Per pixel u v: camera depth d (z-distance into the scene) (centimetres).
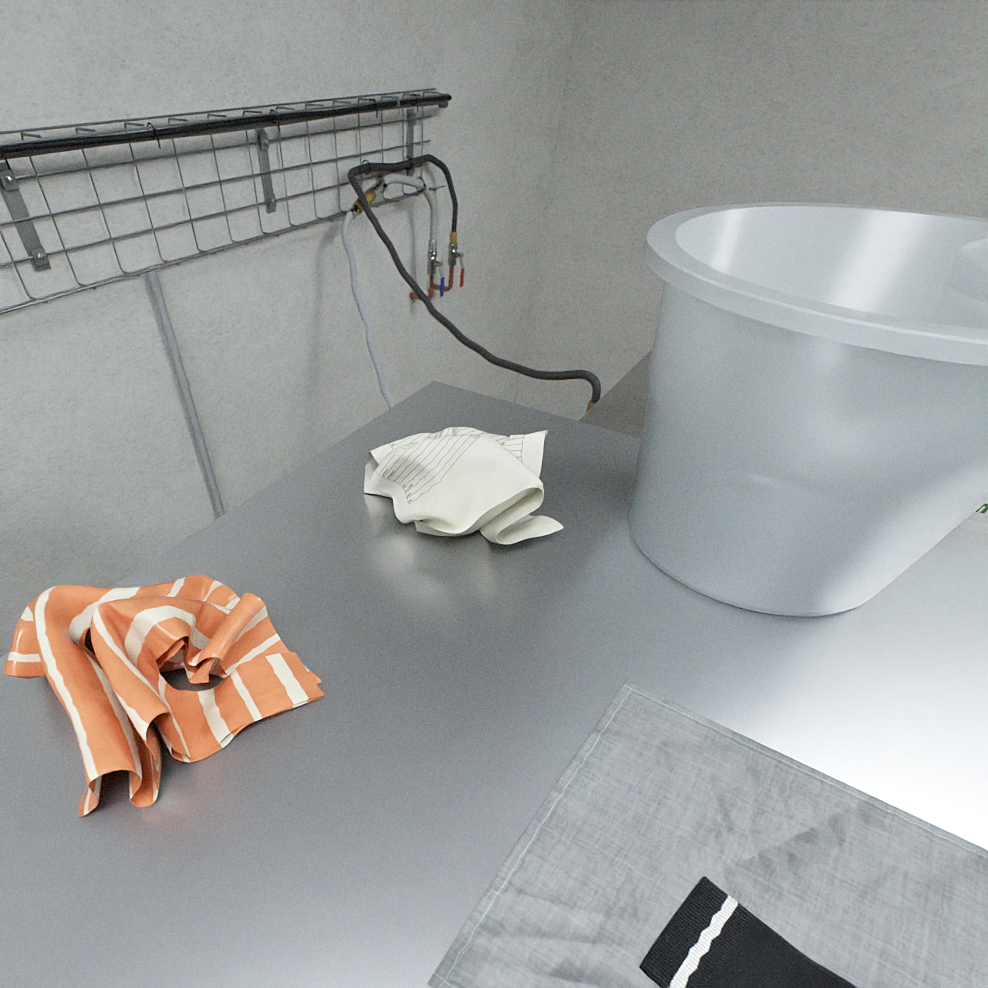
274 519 61.3
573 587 54.2
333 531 59.9
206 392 137.4
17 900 34.5
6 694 45.0
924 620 51.6
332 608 52.0
